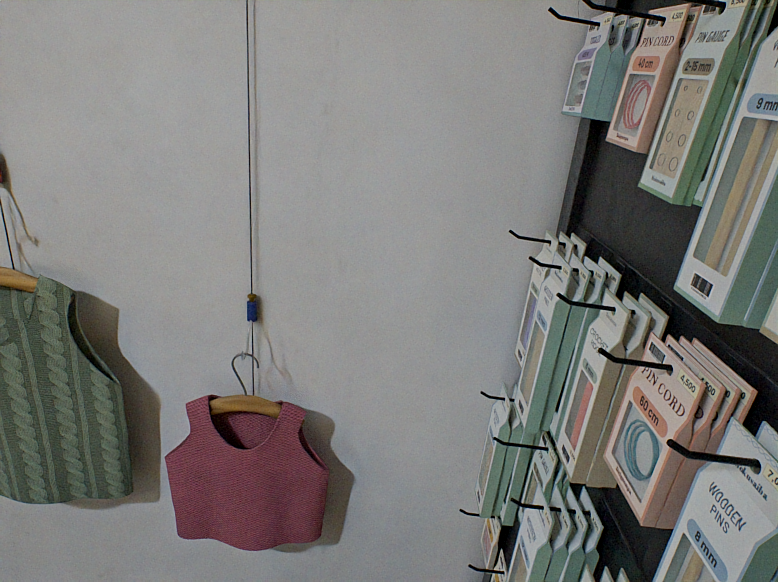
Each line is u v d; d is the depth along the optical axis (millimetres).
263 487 919
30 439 876
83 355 837
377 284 866
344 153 786
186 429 975
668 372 419
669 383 413
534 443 811
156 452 994
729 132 376
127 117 764
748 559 302
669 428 399
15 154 784
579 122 770
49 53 732
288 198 811
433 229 831
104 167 792
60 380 848
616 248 639
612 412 527
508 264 854
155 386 939
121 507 1045
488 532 925
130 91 751
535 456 752
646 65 531
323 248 842
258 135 775
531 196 812
